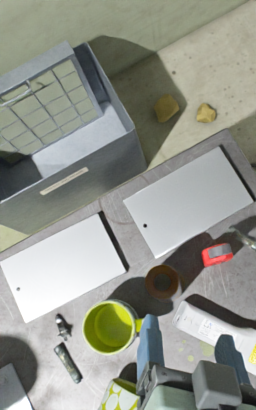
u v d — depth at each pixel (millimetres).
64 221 964
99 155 1451
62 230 942
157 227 925
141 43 1808
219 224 933
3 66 1521
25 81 1396
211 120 1823
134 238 944
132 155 1603
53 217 1797
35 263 937
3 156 1767
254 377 881
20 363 926
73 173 1480
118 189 964
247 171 944
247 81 1870
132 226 949
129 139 1454
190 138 1855
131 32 1708
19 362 927
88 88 1616
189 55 1910
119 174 1721
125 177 1791
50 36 1502
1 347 935
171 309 915
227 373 421
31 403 912
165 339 908
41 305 923
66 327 929
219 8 1860
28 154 1857
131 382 896
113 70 1887
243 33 1903
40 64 1391
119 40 1716
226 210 918
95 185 1698
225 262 920
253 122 1841
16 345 933
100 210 960
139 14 1632
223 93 1871
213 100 1871
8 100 1448
